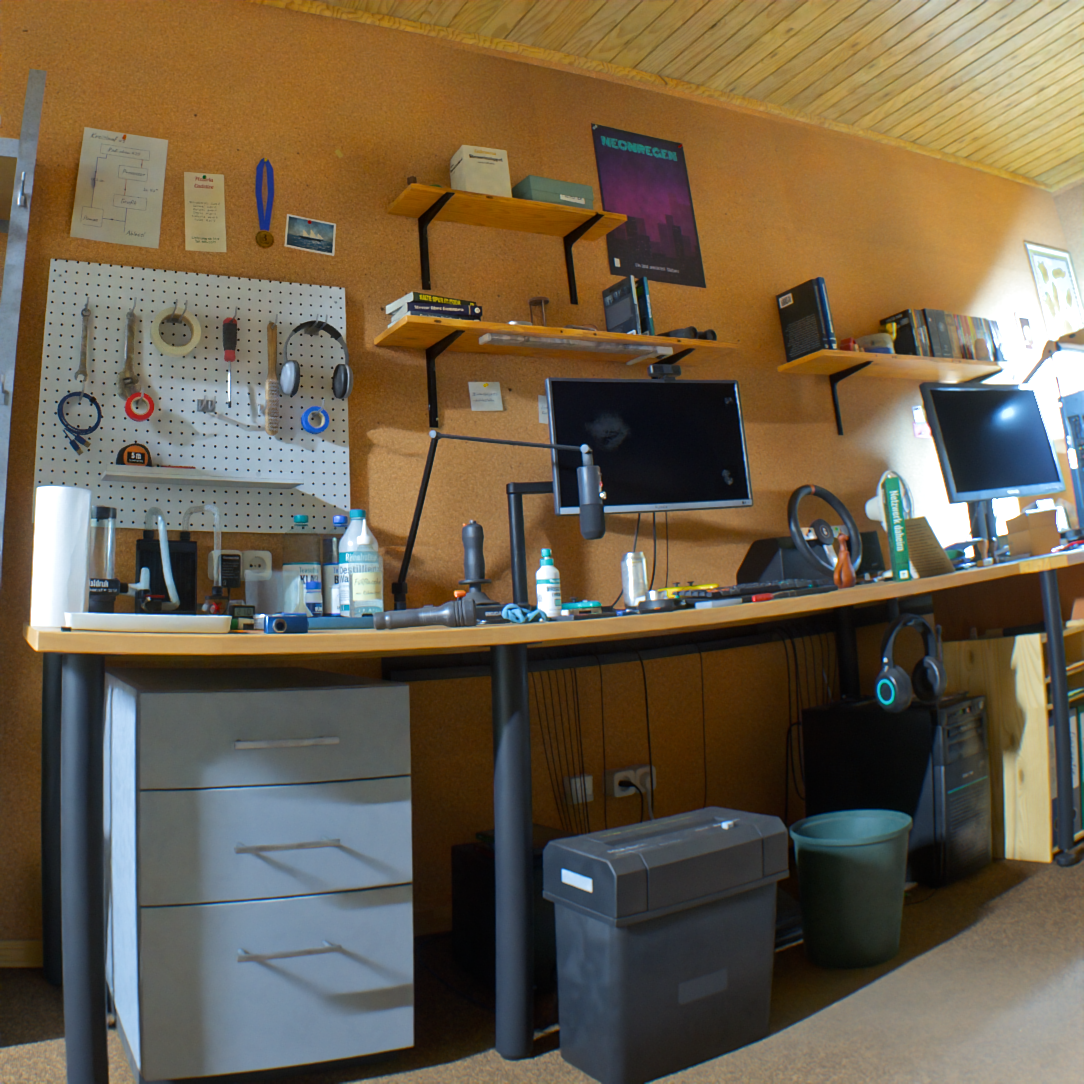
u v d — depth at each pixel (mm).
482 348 2359
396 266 2416
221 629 1295
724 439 2173
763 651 2351
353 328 2317
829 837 1544
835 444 2690
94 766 1170
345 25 2646
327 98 2536
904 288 3055
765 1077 980
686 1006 1090
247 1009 1124
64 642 1181
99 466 1987
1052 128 3183
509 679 1393
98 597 1678
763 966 1144
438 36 2722
